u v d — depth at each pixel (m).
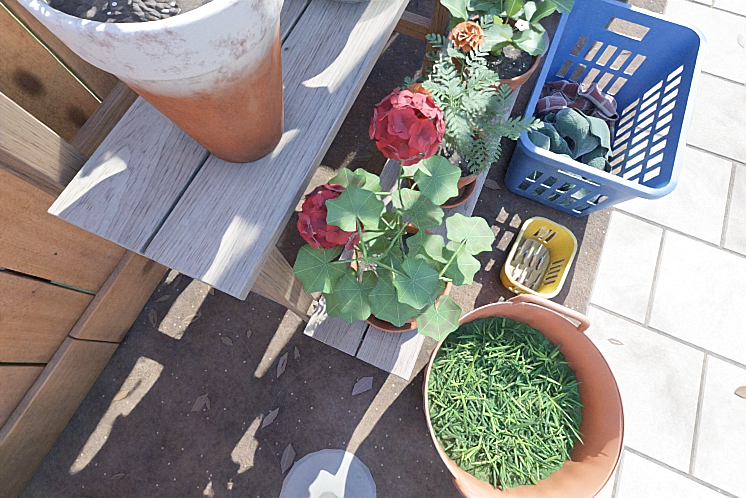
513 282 0.854
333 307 0.472
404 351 0.644
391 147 0.323
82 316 0.745
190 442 0.822
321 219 0.337
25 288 0.615
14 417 0.687
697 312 0.944
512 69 0.754
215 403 0.848
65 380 0.752
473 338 0.744
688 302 0.951
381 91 1.134
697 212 1.032
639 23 0.940
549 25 1.234
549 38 1.216
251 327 0.903
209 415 0.839
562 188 0.980
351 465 0.811
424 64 1.001
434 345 0.902
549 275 0.924
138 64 0.205
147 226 0.343
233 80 0.246
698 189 1.055
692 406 0.874
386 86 1.141
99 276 0.750
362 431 0.837
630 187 0.769
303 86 0.398
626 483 0.820
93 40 0.191
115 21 0.208
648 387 0.884
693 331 0.929
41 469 0.801
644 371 0.895
